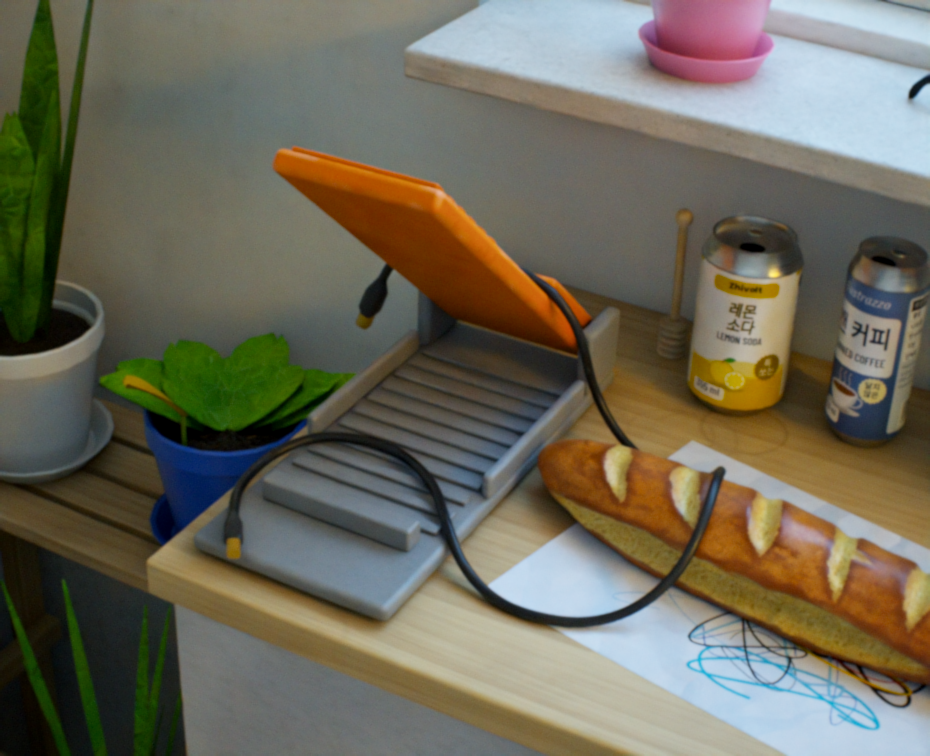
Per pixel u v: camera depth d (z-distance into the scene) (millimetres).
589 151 1228
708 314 1103
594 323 1113
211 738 1050
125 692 1795
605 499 991
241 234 1426
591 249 1264
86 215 1507
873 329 1057
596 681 905
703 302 1105
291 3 1298
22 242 1353
